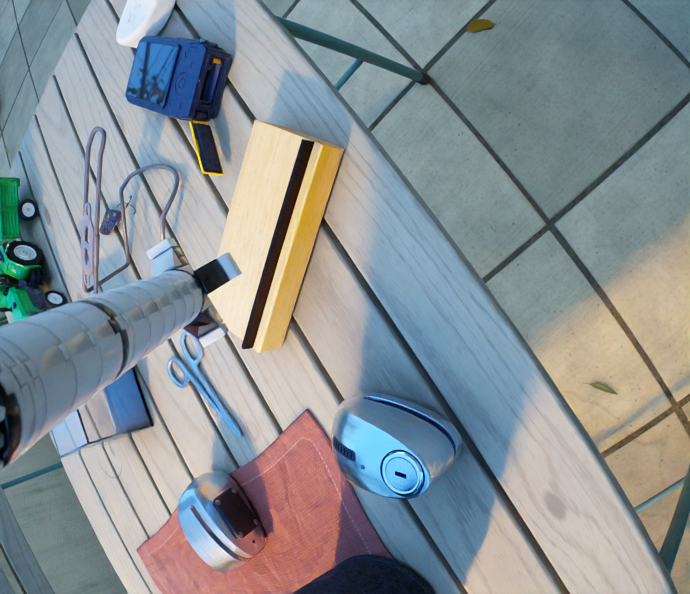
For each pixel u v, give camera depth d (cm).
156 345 11.5
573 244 96.6
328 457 40.1
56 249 62.8
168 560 54.5
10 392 5.4
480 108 104.7
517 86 99.7
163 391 51.6
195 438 49.4
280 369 42.4
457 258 33.4
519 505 31.9
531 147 99.5
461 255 33.9
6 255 60.3
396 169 35.9
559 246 98.3
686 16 77.4
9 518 96.8
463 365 33.6
